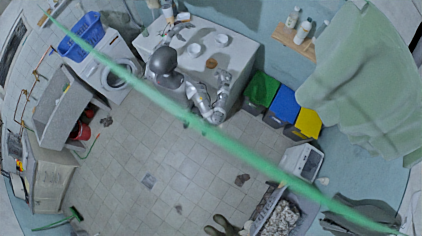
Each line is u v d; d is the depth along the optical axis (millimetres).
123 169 1715
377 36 133
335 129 1370
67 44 1126
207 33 1252
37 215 709
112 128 1878
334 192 895
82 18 1130
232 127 1869
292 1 817
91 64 1255
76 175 1658
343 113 331
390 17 326
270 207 962
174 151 1788
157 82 796
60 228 1066
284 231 950
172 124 1889
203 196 1627
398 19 249
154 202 1599
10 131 578
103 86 1519
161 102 64
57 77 1282
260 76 1593
